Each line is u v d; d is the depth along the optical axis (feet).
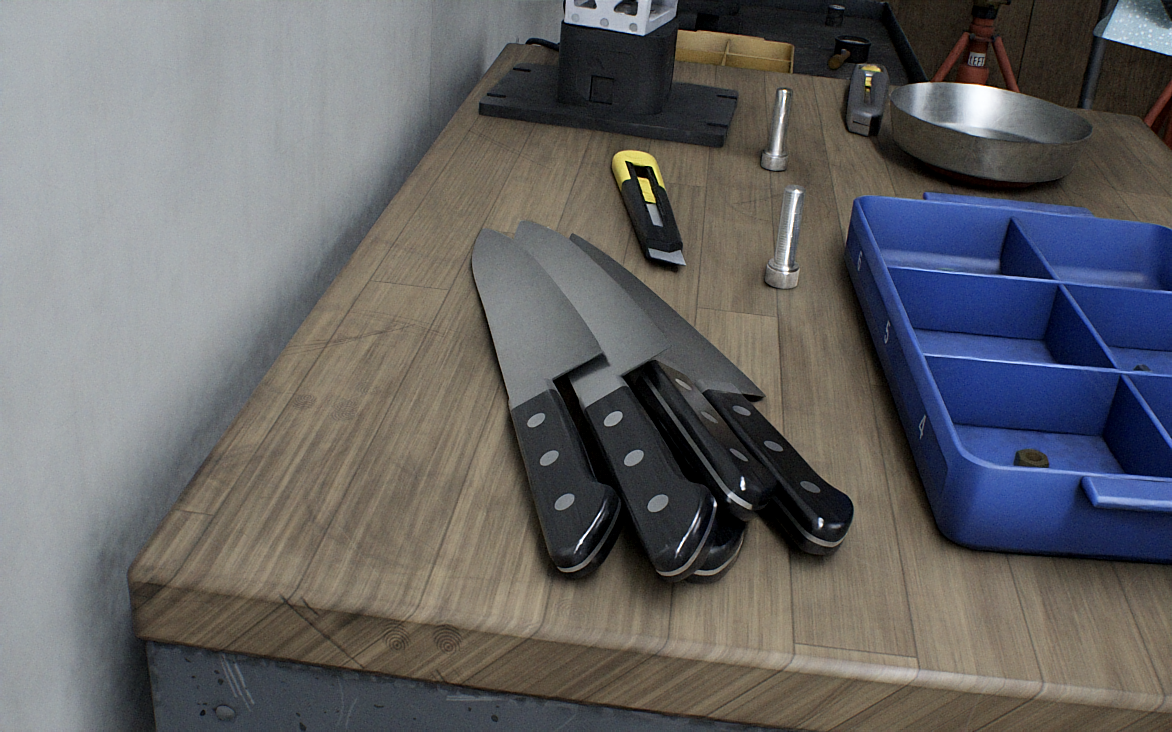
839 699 1.382
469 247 2.314
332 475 1.615
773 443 1.662
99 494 1.469
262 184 1.922
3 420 1.227
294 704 1.484
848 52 6.378
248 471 1.606
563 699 1.422
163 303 1.598
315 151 2.175
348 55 2.303
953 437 1.569
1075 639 1.434
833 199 2.716
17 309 1.231
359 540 1.497
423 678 1.428
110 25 1.354
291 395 1.786
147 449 1.599
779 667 1.372
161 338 1.604
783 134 2.824
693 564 1.407
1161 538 1.550
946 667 1.375
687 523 1.415
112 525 1.515
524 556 1.497
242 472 1.602
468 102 3.130
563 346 1.835
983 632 1.434
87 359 1.400
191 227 1.661
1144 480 1.514
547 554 1.505
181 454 1.719
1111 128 3.456
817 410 1.875
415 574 1.449
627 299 1.878
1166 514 1.534
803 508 1.519
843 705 1.385
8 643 1.281
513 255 2.148
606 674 1.398
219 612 1.418
